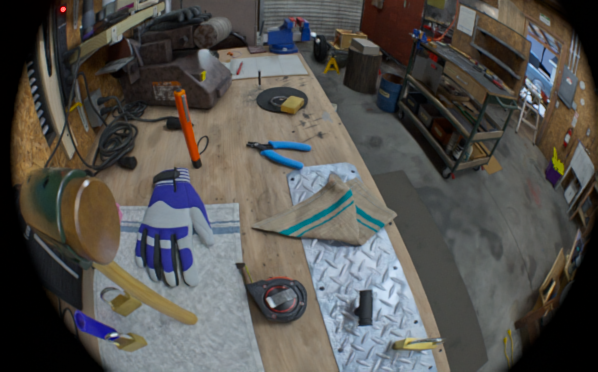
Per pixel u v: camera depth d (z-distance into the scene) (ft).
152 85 1.996
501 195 5.238
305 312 0.970
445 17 13.520
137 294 0.462
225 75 2.294
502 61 4.169
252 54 3.345
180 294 0.926
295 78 2.752
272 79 2.701
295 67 2.972
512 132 8.273
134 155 1.643
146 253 0.997
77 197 0.193
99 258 0.212
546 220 4.229
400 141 6.698
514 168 6.225
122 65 1.607
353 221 1.314
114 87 2.178
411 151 6.403
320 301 1.015
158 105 2.223
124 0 1.428
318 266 1.166
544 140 7.123
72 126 1.265
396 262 1.185
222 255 1.150
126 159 1.488
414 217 4.746
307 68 3.007
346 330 0.891
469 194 5.275
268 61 3.095
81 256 0.191
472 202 5.067
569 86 4.001
